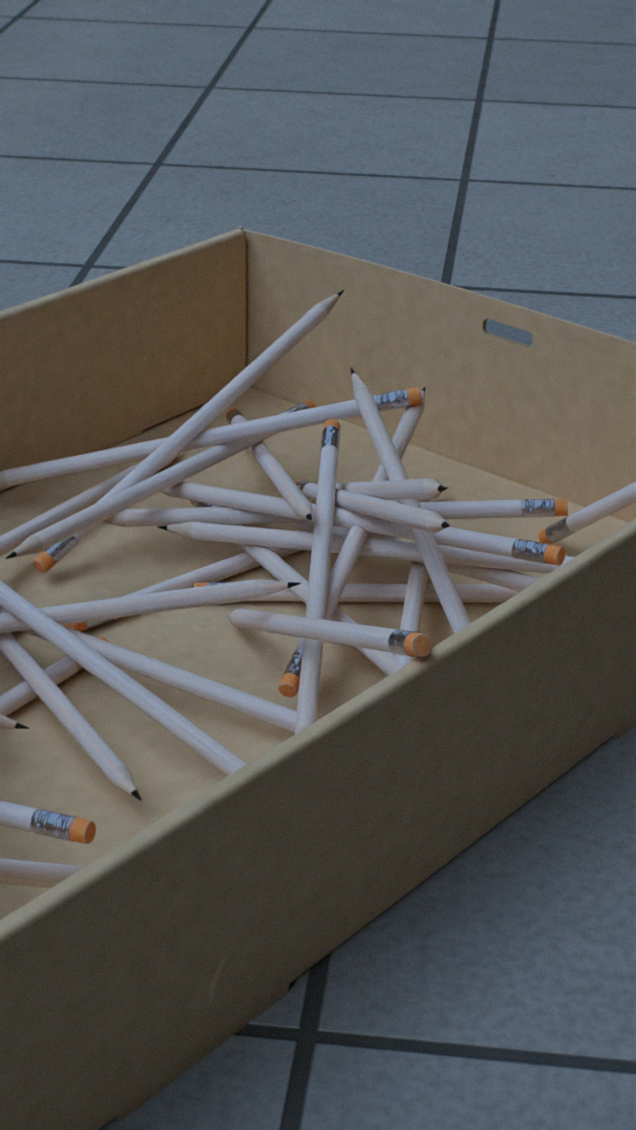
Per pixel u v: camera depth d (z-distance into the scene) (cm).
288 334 80.1
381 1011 53.0
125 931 46.6
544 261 108.5
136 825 59.9
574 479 80.0
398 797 54.8
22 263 106.8
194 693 65.0
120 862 45.6
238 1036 52.0
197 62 148.2
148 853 46.3
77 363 81.3
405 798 55.2
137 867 46.1
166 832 46.7
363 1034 52.2
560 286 104.9
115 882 45.6
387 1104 49.8
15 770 62.5
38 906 44.0
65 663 67.1
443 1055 51.5
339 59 149.8
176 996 49.2
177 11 164.0
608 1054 51.6
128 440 85.3
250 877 50.1
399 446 75.2
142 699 62.8
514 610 56.7
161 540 77.0
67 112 134.8
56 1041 45.8
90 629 70.7
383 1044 51.8
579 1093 50.3
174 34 156.4
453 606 66.7
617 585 61.4
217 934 49.8
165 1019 49.2
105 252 108.7
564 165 125.3
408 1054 51.5
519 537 77.7
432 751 55.5
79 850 58.8
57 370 80.5
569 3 169.4
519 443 81.3
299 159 125.5
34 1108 46.0
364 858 54.4
